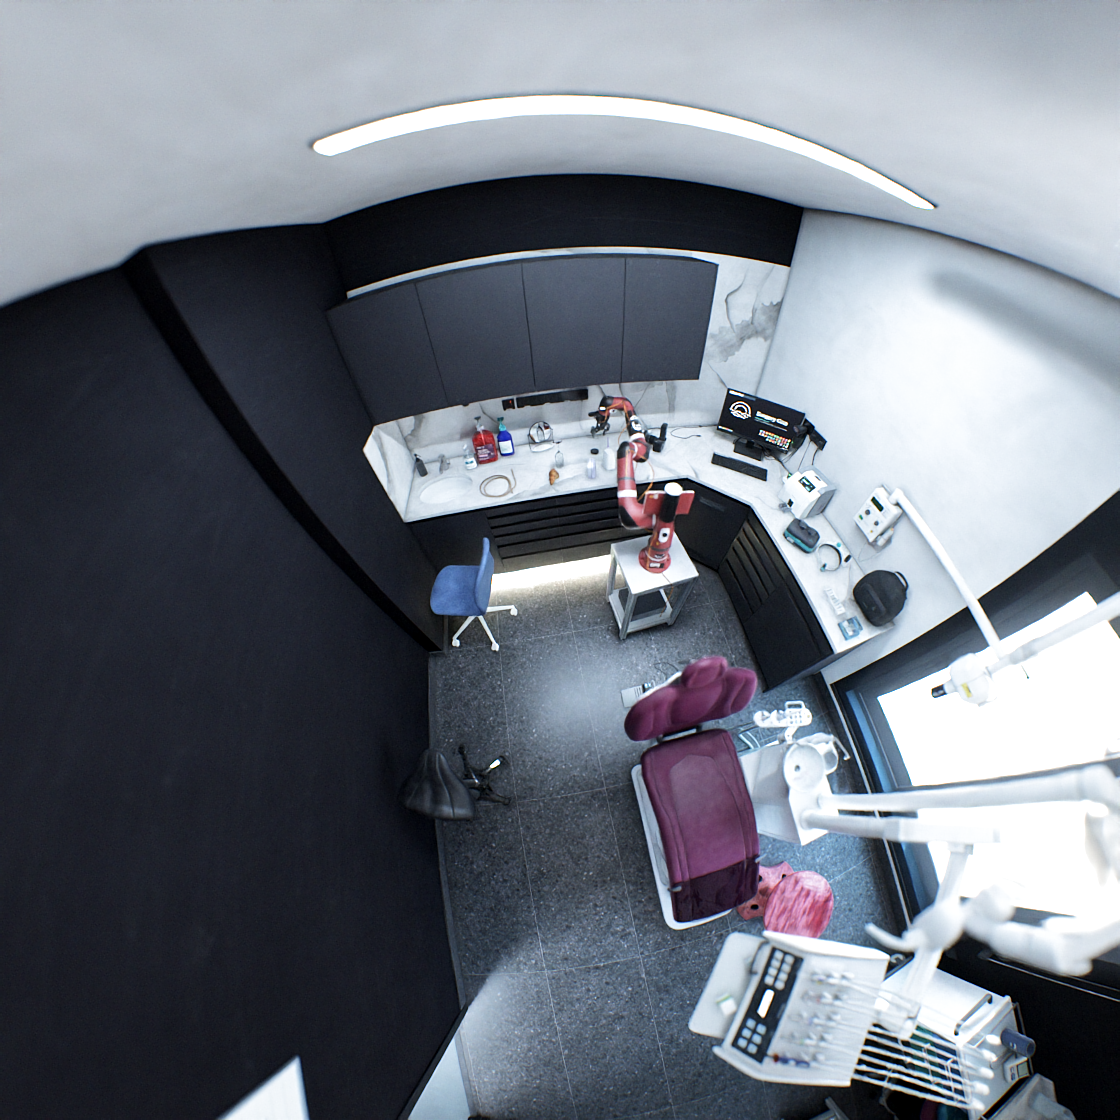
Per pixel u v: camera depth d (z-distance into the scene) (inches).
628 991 40.32
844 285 47.88
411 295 48.98
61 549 10.31
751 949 24.16
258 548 36.01
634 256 51.68
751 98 10.17
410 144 17.95
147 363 17.23
